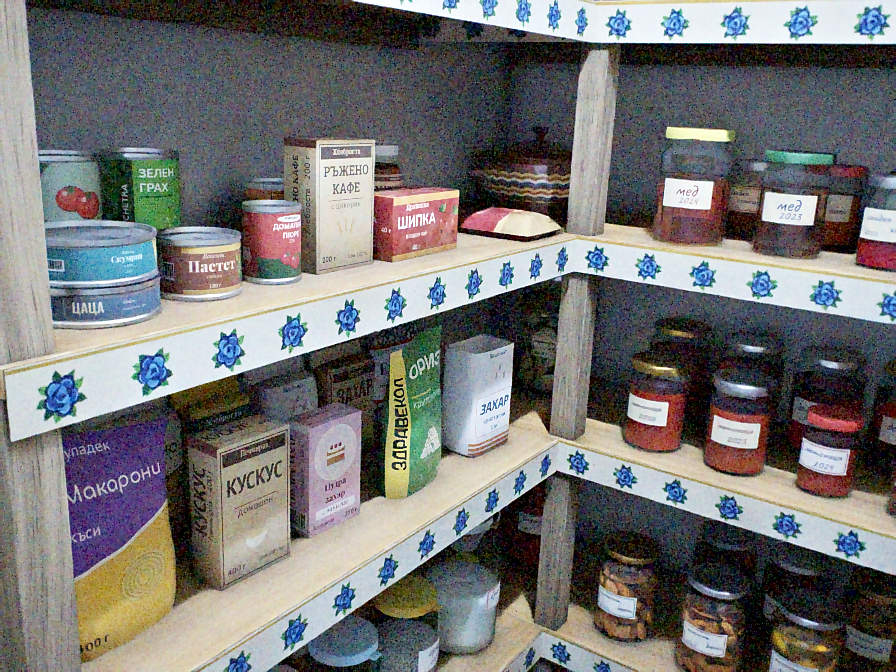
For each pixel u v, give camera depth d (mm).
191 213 1000
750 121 1299
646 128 1393
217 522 816
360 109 1206
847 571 1351
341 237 860
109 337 608
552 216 1310
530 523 1482
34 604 591
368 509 1013
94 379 590
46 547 591
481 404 1152
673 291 1422
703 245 1132
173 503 915
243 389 1040
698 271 1082
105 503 711
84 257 612
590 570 1510
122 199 821
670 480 1162
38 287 550
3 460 556
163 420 768
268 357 724
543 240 1113
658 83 1367
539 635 1328
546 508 1295
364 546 930
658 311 1444
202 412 941
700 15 1019
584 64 1120
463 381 1146
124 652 741
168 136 955
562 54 1427
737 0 992
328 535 950
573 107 1458
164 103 942
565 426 1247
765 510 1095
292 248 792
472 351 1214
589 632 1334
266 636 792
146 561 752
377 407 1223
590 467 1230
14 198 526
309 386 1069
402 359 1003
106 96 884
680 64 1329
